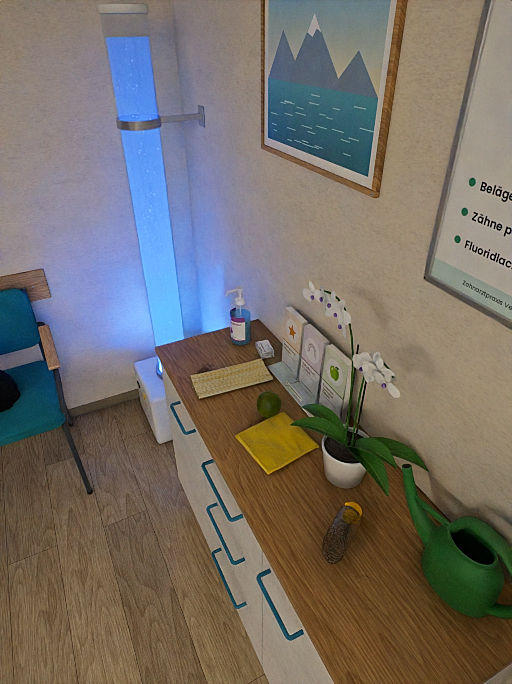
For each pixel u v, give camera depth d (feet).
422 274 3.014
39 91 5.486
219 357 5.092
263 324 5.633
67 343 7.329
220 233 6.177
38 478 7.016
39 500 6.692
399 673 2.618
